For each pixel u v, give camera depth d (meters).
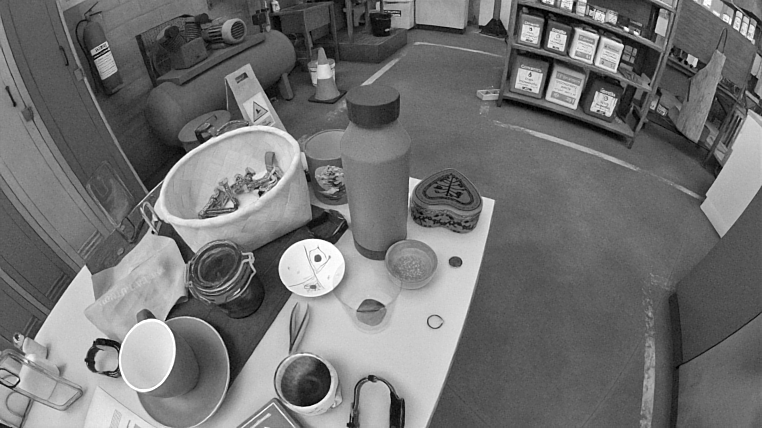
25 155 0.681
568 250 1.276
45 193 0.832
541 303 1.109
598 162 1.743
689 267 1.087
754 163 0.792
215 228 0.355
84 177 1.037
